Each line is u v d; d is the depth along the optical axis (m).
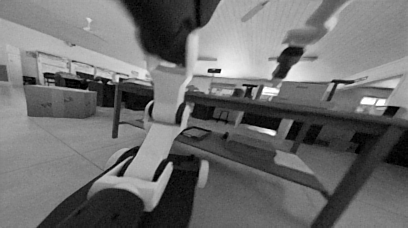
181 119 0.518
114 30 3.366
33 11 3.029
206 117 3.103
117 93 1.064
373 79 2.994
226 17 2.176
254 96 6.687
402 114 2.156
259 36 2.588
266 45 2.902
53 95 1.441
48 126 1.225
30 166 0.662
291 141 2.280
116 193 0.285
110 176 0.355
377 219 0.674
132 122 1.194
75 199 0.393
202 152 1.184
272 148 0.830
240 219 0.545
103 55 6.200
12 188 0.522
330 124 0.477
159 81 0.428
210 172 0.871
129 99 2.966
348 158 1.759
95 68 5.966
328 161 1.496
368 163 0.437
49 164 0.699
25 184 0.551
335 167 1.337
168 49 0.308
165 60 0.383
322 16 0.338
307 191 0.827
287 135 2.334
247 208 0.611
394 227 0.637
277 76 0.543
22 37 4.096
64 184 0.583
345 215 0.666
